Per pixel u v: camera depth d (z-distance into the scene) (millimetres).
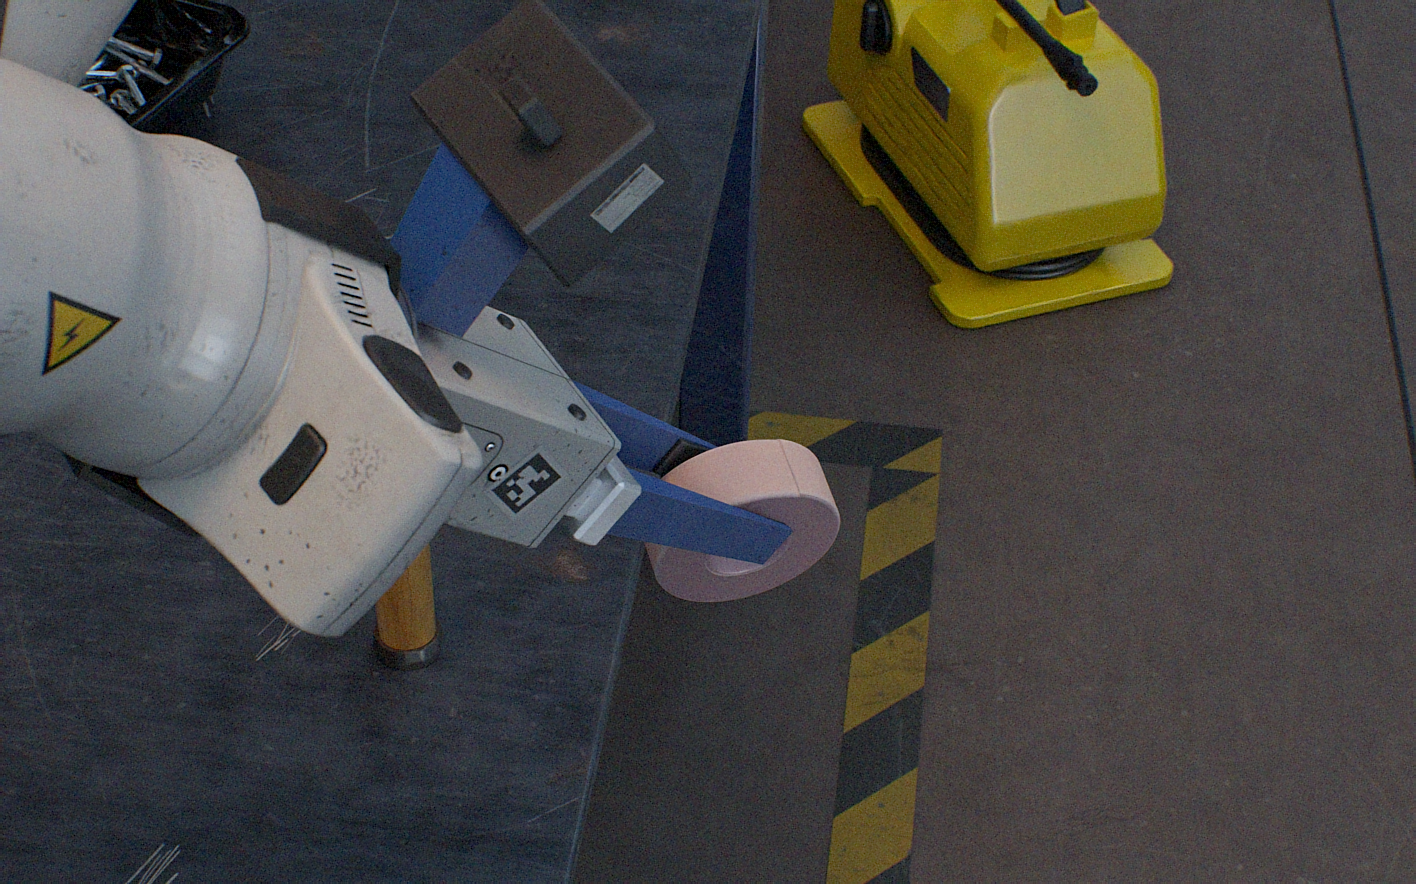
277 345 541
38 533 1052
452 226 596
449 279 601
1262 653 2087
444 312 610
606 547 1054
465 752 956
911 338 2439
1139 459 2295
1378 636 2107
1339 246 2593
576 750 958
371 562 540
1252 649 2091
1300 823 1931
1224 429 2334
